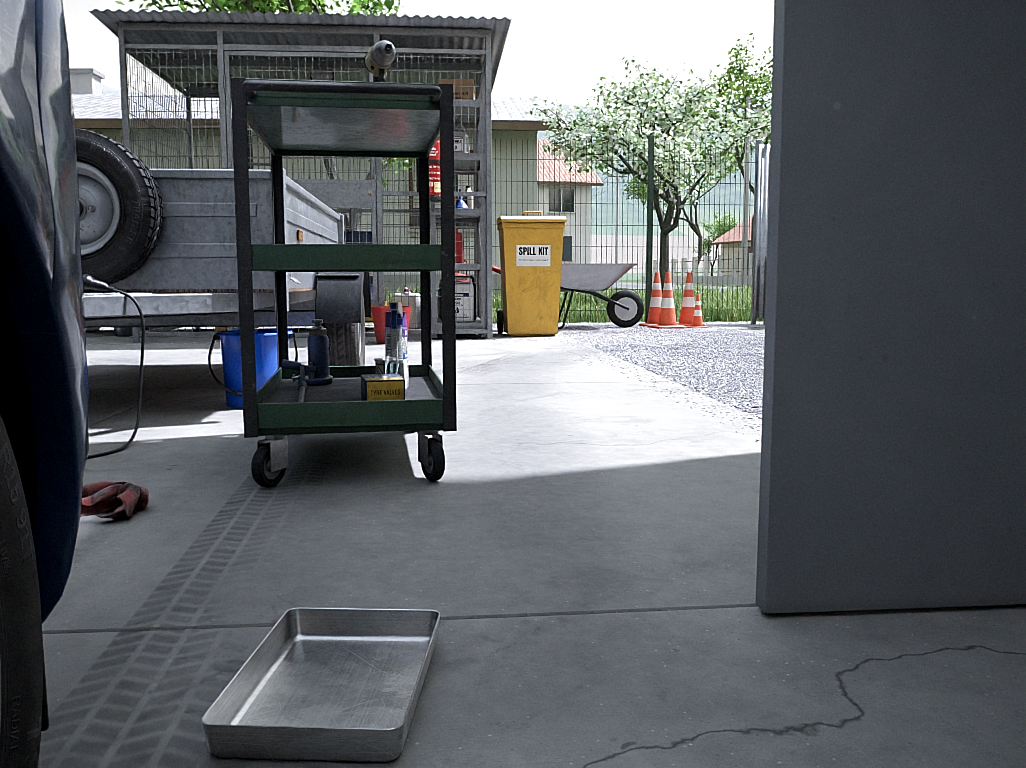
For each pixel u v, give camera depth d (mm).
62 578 660
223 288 2814
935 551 1185
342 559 1438
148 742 867
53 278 581
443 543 1524
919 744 860
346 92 1744
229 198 2783
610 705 945
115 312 2435
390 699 956
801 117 1101
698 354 5165
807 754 844
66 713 924
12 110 526
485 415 2926
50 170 595
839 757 838
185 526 1627
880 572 1184
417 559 1438
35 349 604
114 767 822
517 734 886
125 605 1233
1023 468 1179
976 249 1137
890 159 1115
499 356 5073
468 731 892
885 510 1173
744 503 1786
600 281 7612
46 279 571
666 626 1160
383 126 2153
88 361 4834
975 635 1121
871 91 1103
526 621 1178
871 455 1162
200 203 2770
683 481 1980
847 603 1186
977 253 1138
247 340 1842
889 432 1160
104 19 5893
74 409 632
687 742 869
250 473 2068
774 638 1119
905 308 1141
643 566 1401
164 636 1127
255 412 1863
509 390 3564
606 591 1290
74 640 1112
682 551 1476
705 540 1537
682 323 8104
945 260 1136
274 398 2195
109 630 1150
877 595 1188
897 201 1122
